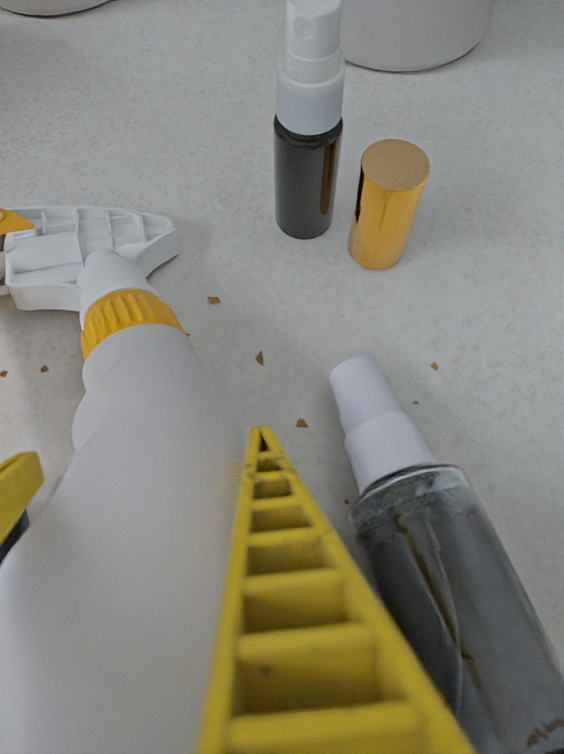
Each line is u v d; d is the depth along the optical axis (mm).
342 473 183
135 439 122
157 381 140
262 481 95
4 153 237
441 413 192
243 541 75
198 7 275
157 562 99
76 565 100
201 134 241
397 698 50
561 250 219
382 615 57
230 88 253
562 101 251
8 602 103
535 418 191
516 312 208
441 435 189
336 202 227
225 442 129
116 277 181
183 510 107
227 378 196
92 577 98
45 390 194
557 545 175
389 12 230
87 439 126
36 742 86
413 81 255
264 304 208
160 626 92
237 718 51
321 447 187
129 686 86
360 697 56
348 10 236
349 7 234
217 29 269
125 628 92
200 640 90
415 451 158
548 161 237
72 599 96
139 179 231
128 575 97
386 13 231
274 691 55
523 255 218
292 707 56
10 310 207
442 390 195
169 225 206
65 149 238
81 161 235
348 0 232
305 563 75
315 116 165
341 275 213
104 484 112
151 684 86
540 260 217
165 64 259
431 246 219
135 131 242
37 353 200
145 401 133
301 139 174
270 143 240
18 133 242
